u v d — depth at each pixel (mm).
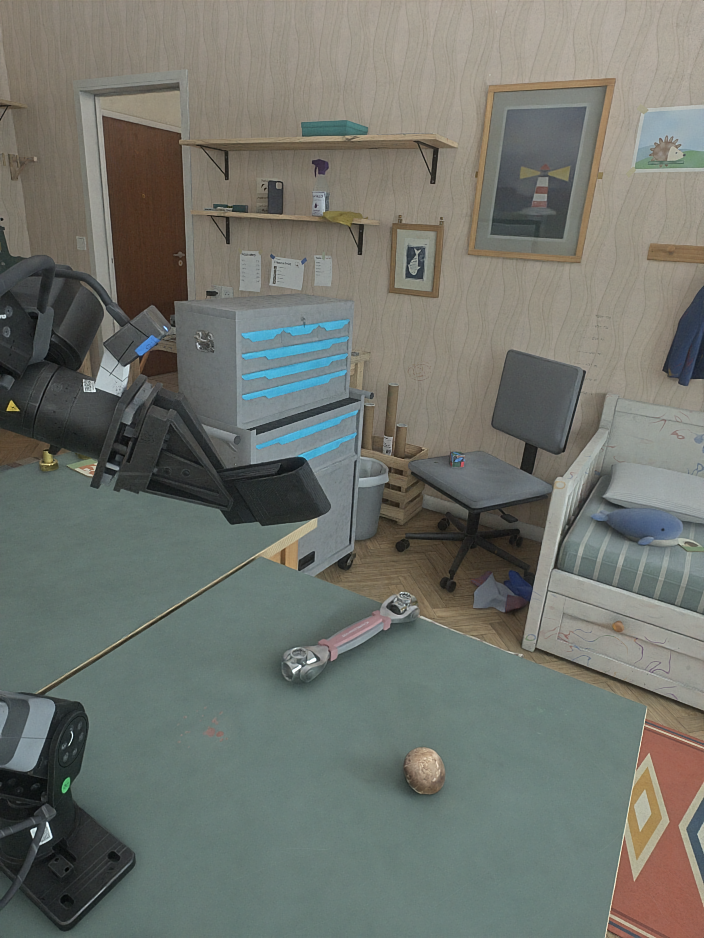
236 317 1688
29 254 4205
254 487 488
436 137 2339
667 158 2166
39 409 445
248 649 839
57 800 521
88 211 3772
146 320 443
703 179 2132
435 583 2442
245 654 829
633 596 1830
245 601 946
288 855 566
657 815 1489
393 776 656
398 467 2828
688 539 1983
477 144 2486
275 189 2907
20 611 888
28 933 492
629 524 1916
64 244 3998
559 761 689
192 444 471
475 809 624
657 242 2259
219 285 3414
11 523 1137
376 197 2779
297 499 486
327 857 567
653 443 2425
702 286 2226
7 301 397
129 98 4574
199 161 3237
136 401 461
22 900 515
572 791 652
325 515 2259
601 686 1926
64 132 3697
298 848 573
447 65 2458
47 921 501
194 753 669
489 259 2596
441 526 2881
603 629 1919
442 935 509
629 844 1412
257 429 1850
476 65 2402
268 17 2797
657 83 2120
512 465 2603
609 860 581
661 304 2311
